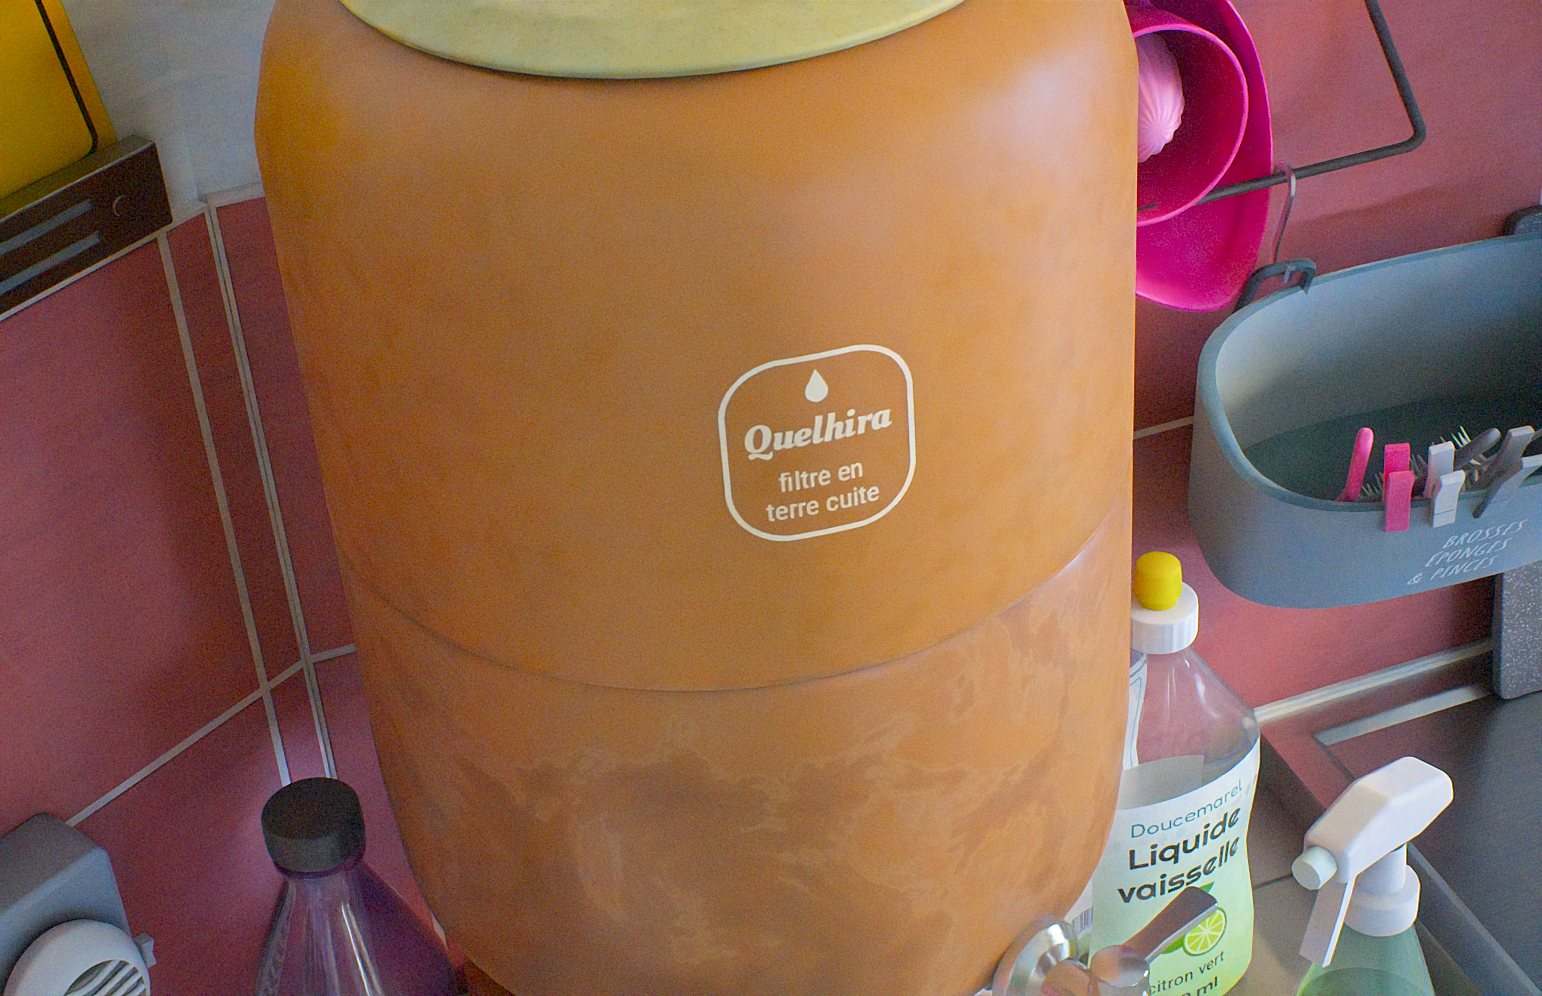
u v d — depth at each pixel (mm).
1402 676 1439
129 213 1008
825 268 769
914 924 929
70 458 1036
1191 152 1159
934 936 938
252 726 1169
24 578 1038
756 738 864
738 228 761
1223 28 1138
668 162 757
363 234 799
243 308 1078
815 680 856
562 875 918
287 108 823
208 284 1062
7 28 956
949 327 799
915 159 770
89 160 997
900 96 770
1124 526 942
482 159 769
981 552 854
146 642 1101
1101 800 987
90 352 1026
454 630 876
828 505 815
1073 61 810
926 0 781
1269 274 1177
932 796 899
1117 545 934
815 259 768
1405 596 1414
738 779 874
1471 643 1451
